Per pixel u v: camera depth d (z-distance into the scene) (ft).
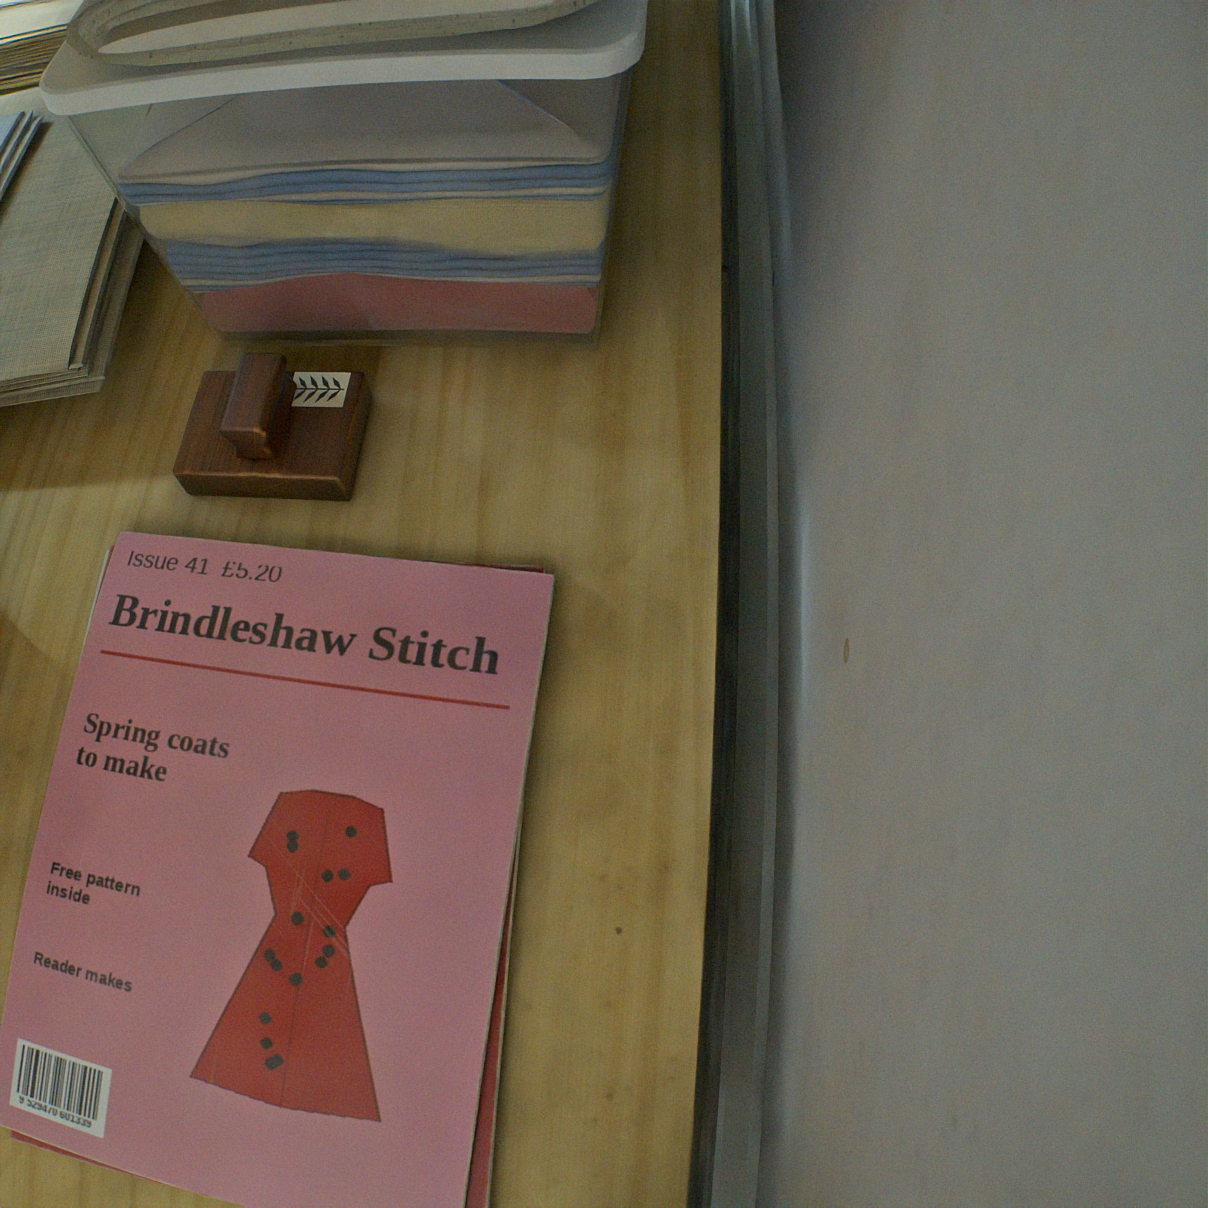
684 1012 1.225
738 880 1.666
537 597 1.418
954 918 0.675
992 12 0.620
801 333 1.644
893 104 0.954
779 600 1.795
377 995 1.198
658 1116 1.169
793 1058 1.245
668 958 1.255
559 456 1.559
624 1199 1.124
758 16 2.471
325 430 1.494
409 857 1.272
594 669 1.418
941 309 0.801
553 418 1.587
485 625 1.402
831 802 1.183
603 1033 1.216
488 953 1.221
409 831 1.286
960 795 0.696
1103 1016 0.420
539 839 1.322
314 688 1.367
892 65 0.948
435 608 1.413
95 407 1.626
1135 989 0.393
